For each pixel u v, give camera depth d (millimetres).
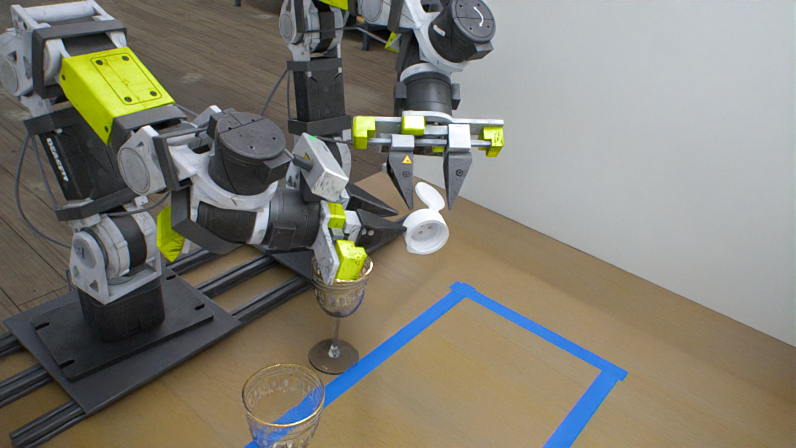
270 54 4291
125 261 659
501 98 1057
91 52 565
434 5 692
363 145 638
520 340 840
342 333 816
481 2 618
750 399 786
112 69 563
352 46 4687
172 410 679
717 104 842
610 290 966
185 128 558
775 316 891
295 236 551
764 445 721
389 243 1020
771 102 800
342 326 829
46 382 689
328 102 864
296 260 906
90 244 642
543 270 996
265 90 3646
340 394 723
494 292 931
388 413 706
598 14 903
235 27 4826
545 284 963
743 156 844
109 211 661
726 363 842
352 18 837
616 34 896
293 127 872
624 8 877
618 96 926
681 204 922
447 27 602
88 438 637
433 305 888
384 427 688
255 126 494
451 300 902
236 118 492
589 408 744
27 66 577
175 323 750
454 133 634
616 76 918
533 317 887
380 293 900
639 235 982
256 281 895
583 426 718
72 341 706
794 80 776
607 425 724
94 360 685
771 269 872
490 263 999
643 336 875
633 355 837
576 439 701
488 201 1153
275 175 486
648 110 905
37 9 557
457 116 1130
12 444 616
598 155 980
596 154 981
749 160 841
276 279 904
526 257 1025
